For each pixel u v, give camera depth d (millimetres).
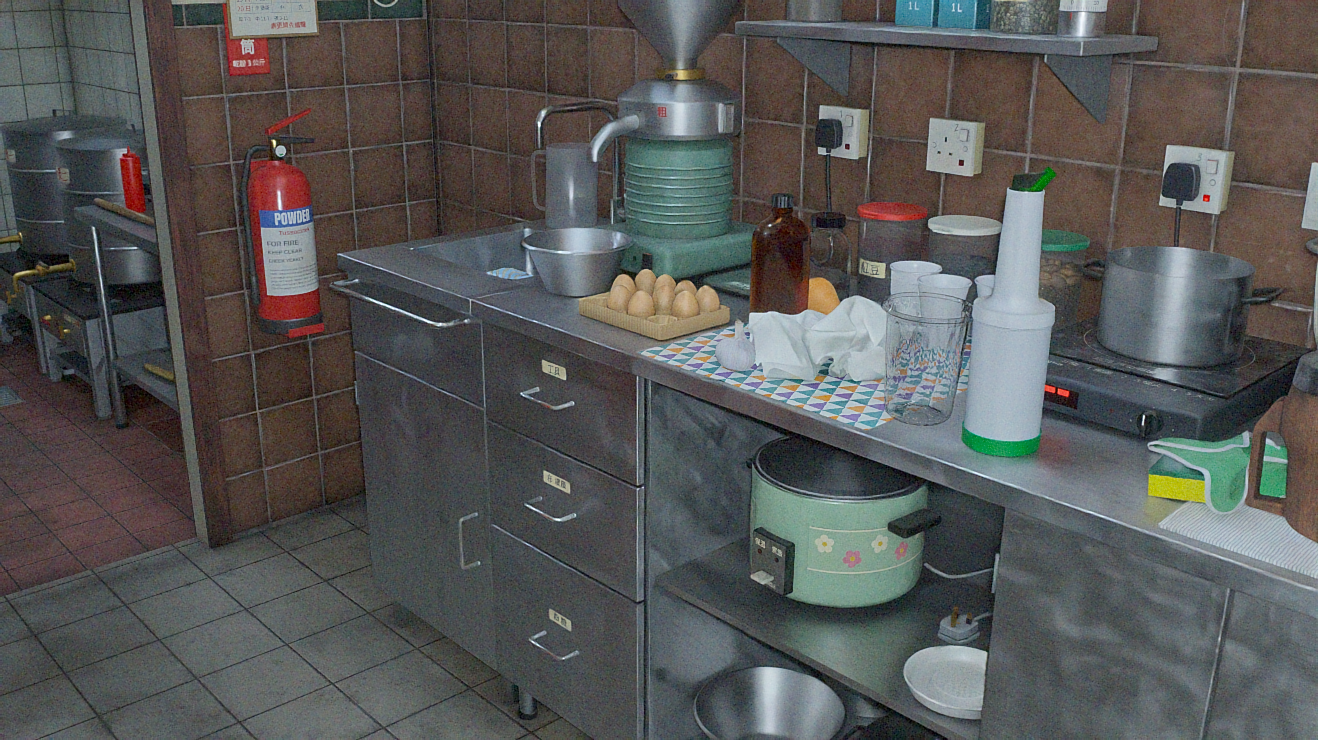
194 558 2921
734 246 2164
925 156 2032
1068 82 1681
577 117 2686
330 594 2760
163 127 2640
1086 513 1247
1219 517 1220
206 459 2902
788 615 1782
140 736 2237
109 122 4286
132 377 3545
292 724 2282
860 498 1716
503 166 2934
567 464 1956
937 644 1705
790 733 2066
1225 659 1186
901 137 2063
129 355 3718
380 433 2416
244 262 2862
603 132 2040
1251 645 1163
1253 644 1161
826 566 1749
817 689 2049
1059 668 1336
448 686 2410
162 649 2527
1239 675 1179
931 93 1996
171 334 2850
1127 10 1721
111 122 4292
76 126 4174
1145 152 1748
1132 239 1792
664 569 1908
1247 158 1642
